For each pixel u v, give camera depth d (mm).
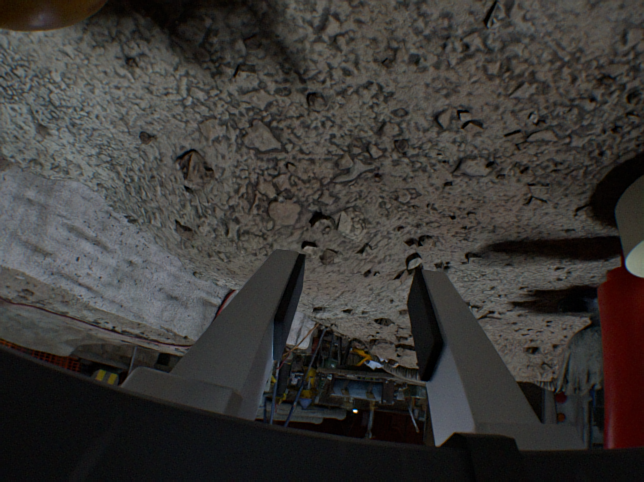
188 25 138
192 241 269
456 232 271
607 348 214
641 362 185
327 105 170
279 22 132
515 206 222
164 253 1176
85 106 194
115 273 1026
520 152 177
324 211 243
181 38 144
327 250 270
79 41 146
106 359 4616
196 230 259
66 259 897
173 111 192
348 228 254
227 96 177
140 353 5066
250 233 247
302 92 168
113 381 4771
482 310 451
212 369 52
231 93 174
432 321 73
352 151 203
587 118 142
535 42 116
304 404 5494
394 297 385
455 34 124
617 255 253
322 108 170
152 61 158
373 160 208
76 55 155
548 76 129
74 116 205
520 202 217
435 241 292
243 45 145
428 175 212
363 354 7170
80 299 947
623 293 211
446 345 65
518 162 184
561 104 140
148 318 1134
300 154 207
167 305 1187
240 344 59
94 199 957
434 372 69
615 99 127
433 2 113
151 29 140
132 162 250
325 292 360
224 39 143
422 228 276
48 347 2932
